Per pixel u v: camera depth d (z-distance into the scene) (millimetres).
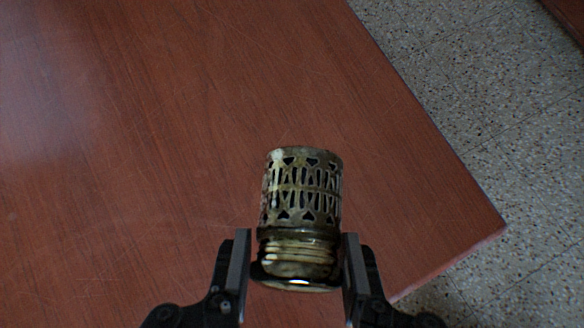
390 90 372
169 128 345
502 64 1313
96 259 303
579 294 1062
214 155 338
